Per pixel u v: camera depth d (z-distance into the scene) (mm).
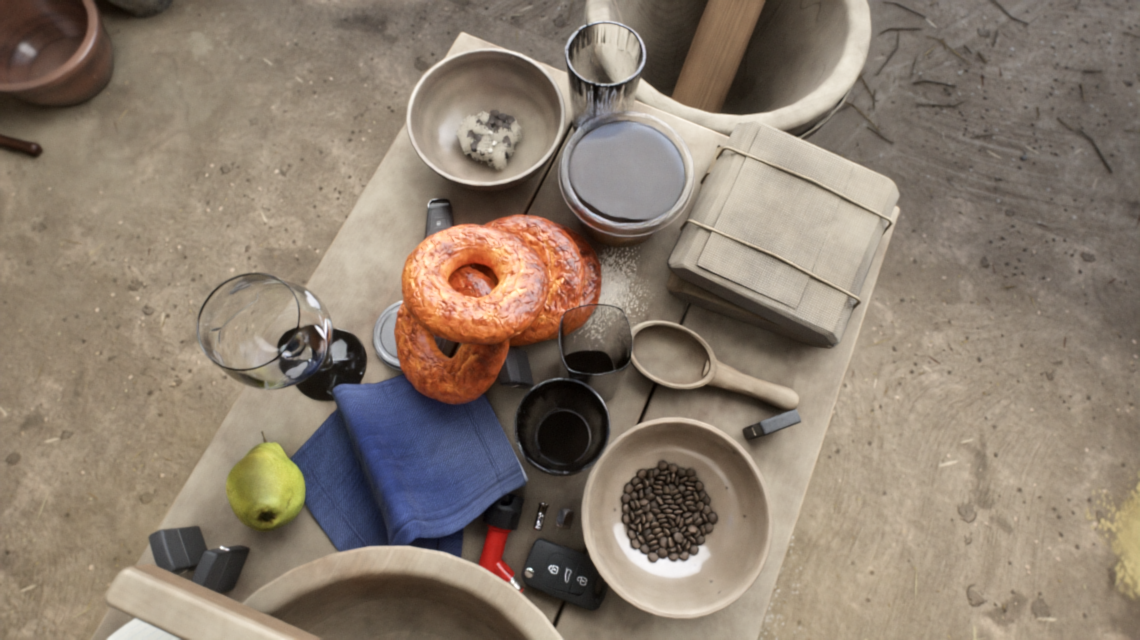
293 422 587
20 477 1146
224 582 524
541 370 603
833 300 552
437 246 529
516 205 653
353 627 505
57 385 1195
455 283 544
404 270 516
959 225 1307
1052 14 1465
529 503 568
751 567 497
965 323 1246
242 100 1378
